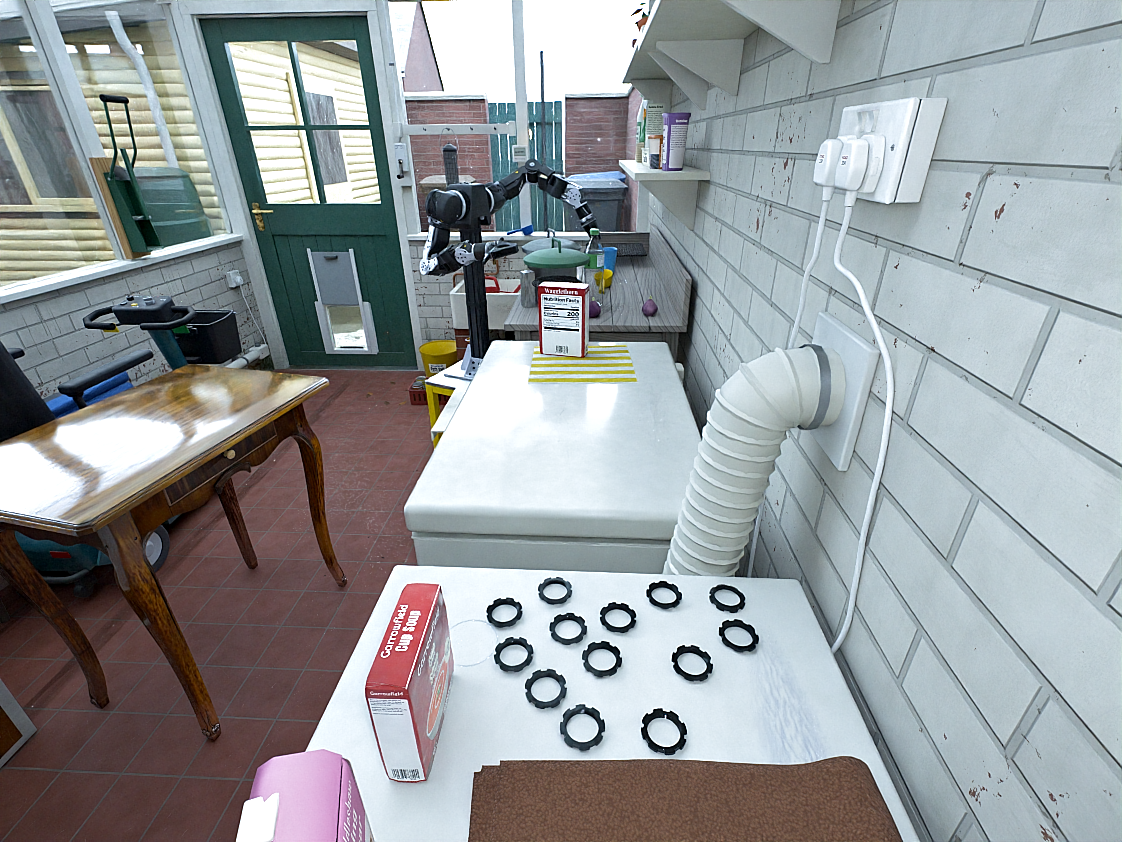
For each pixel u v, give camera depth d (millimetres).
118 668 1592
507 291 3317
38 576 1286
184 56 2921
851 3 647
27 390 1538
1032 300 371
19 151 4018
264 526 2175
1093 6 331
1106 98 321
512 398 1233
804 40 694
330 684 1534
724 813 448
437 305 3436
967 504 430
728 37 1103
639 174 1434
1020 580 377
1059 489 347
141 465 1157
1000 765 393
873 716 566
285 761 361
